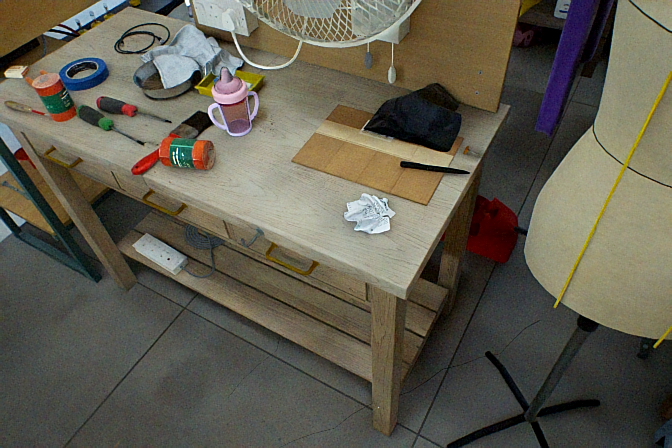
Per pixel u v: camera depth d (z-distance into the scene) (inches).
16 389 65.38
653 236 26.85
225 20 48.43
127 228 82.85
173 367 66.03
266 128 44.14
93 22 74.42
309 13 33.40
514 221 70.66
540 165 86.71
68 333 70.42
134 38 56.26
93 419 62.13
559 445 56.81
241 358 66.27
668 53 20.40
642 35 21.45
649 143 24.34
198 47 51.89
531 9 104.14
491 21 38.17
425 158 40.08
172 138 40.40
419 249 34.36
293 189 38.95
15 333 70.96
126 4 79.37
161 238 71.53
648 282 28.51
